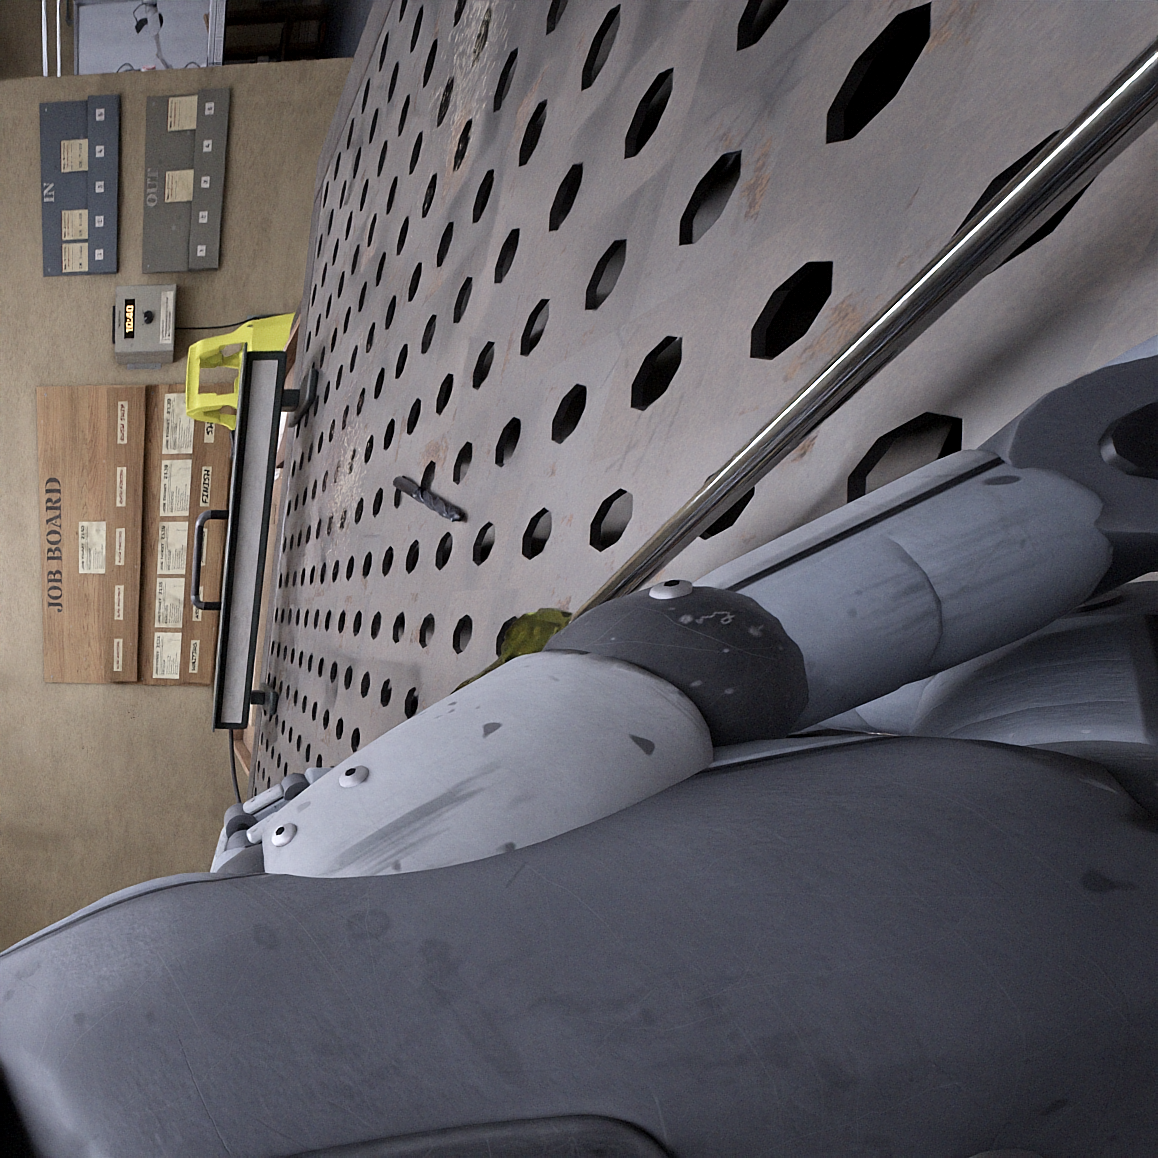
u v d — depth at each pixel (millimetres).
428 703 309
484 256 273
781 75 141
